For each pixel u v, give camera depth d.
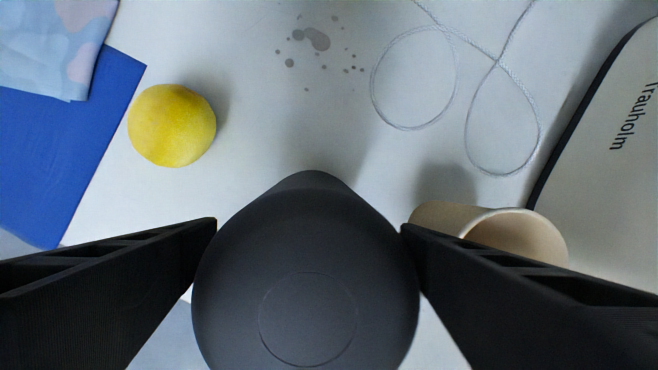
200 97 0.189
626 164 0.177
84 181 0.222
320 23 0.226
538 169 0.245
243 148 0.230
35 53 0.209
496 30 0.234
